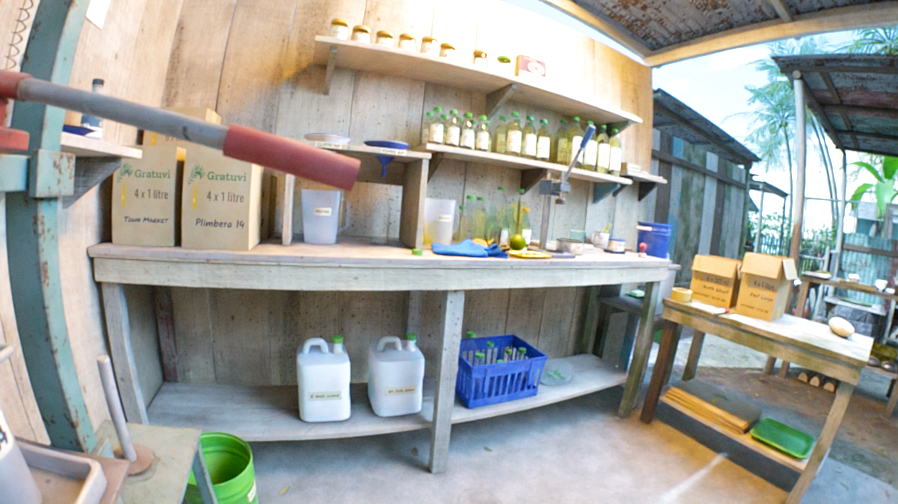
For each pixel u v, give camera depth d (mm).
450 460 1372
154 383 1139
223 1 1174
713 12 1588
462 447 1470
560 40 1837
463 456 1406
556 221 1970
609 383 1688
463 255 1210
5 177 192
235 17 1211
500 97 1576
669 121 3966
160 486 445
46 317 272
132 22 754
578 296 2113
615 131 1834
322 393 1196
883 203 3434
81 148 455
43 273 270
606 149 1786
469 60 1649
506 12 1687
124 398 803
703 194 3895
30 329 259
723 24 1668
